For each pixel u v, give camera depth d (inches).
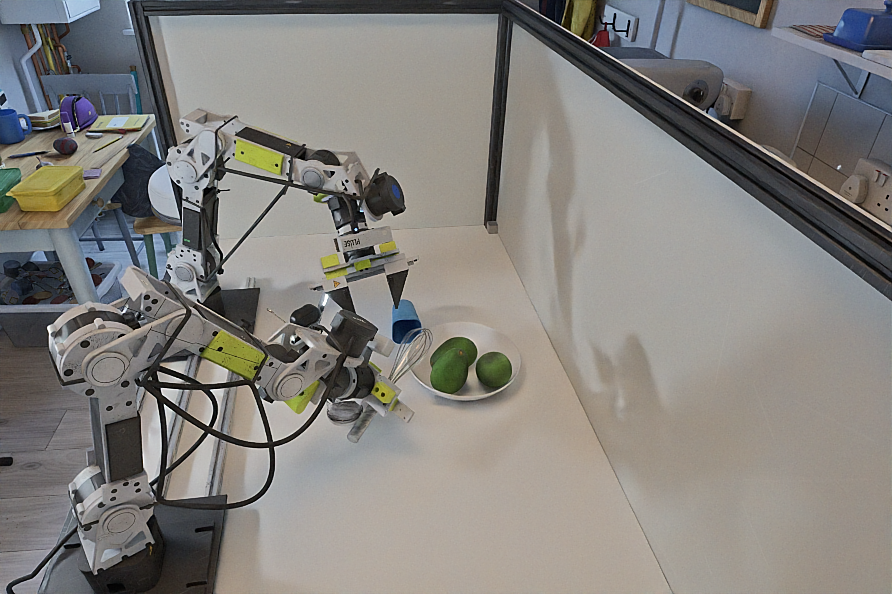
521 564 34.12
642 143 32.80
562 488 38.59
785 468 23.25
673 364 31.26
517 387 46.36
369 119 59.42
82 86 102.53
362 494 37.81
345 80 56.86
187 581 31.20
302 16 53.02
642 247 33.72
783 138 59.97
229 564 33.59
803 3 55.94
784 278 22.60
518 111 55.61
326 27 53.88
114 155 84.05
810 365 21.57
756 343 24.51
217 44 53.17
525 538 35.52
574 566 34.09
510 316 54.03
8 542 66.08
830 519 21.04
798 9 56.67
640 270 34.16
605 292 39.21
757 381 24.61
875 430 18.90
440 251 63.31
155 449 40.26
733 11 65.68
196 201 42.43
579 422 43.46
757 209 23.84
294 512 36.56
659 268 32.00
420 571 33.61
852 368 19.67
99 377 23.88
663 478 33.16
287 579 32.97
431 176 64.08
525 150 54.37
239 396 44.70
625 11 95.31
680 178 29.29
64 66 117.78
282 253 62.11
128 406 25.82
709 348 27.90
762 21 61.13
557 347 49.57
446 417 43.53
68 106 90.87
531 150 52.61
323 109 58.10
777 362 23.32
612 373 39.02
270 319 52.69
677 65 58.28
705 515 29.16
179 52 53.02
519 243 58.59
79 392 24.03
